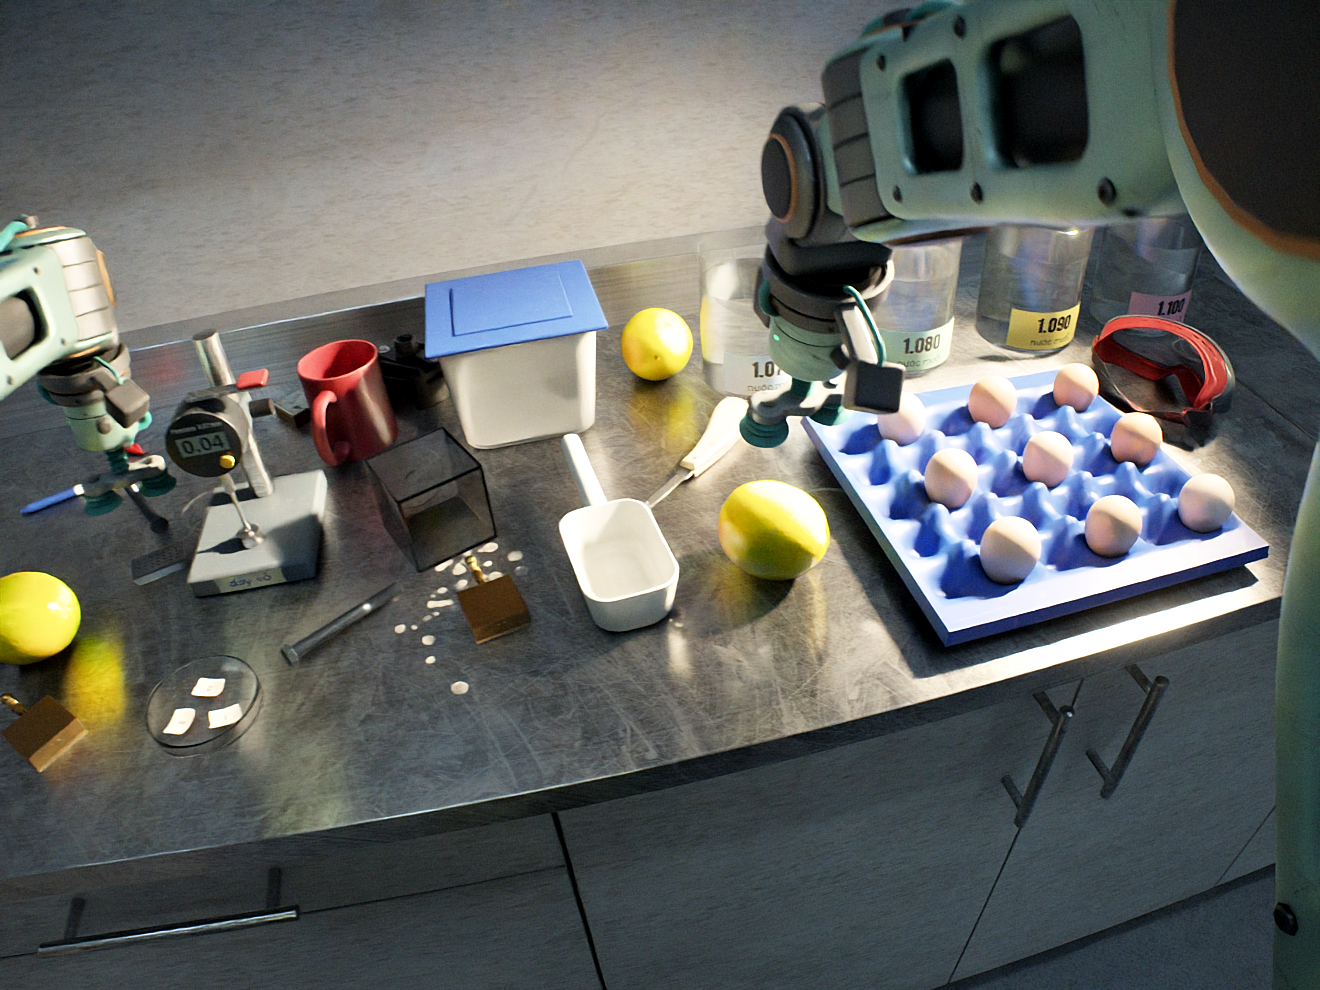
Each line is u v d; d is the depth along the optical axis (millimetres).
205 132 877
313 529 741
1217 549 633
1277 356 916
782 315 468
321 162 927
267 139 898
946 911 917
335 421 827
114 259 930
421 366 922
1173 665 716
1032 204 202
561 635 651
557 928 738
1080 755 769
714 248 1031
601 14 902
